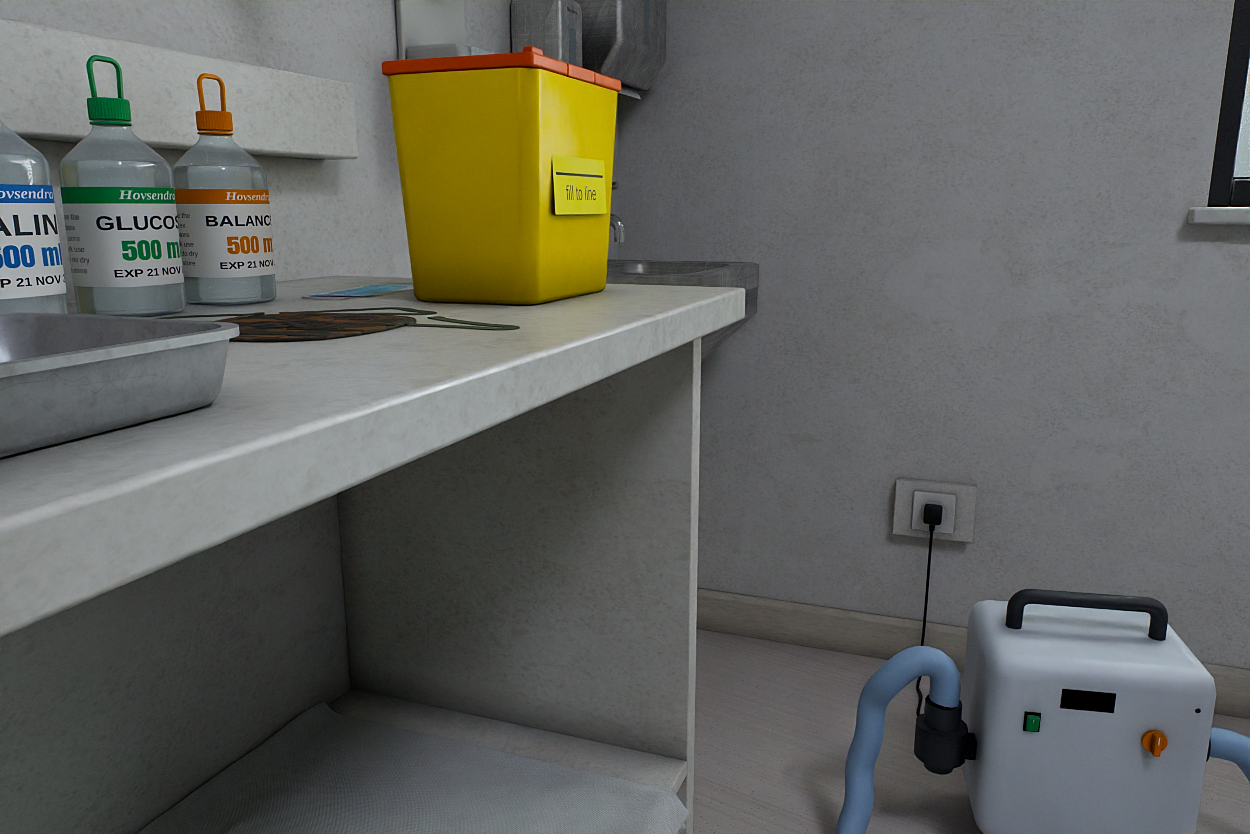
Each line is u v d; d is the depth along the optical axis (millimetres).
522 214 822
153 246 757
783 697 1944
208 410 414
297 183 1157
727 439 2146
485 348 595
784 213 1994
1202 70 1677
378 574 1276
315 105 1103
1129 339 1808
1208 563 1839
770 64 1941
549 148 830
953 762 1418
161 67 900
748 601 2197
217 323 431
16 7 816
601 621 1164
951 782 1656
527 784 1106
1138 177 1746
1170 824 1337
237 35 1050
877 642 2103
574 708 1206
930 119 1854
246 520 359
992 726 1366
